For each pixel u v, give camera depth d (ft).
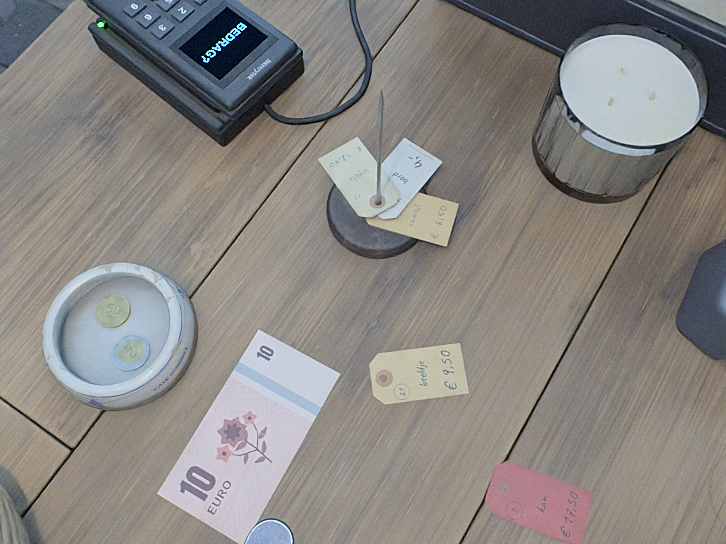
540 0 1.763
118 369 1.572
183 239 1.717
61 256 1.701
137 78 1.866
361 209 1.677
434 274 1.683
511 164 1.793
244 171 1.786
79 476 1.513
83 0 1.800
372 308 1.652
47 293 1.666
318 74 1.895
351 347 1.617
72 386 1.488
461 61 1.910
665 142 1.529
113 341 1.596
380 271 1.686
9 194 1.762
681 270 1.686
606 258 1.698
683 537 1.467
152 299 1.633
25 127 1.834
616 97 1.572
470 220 1.735
